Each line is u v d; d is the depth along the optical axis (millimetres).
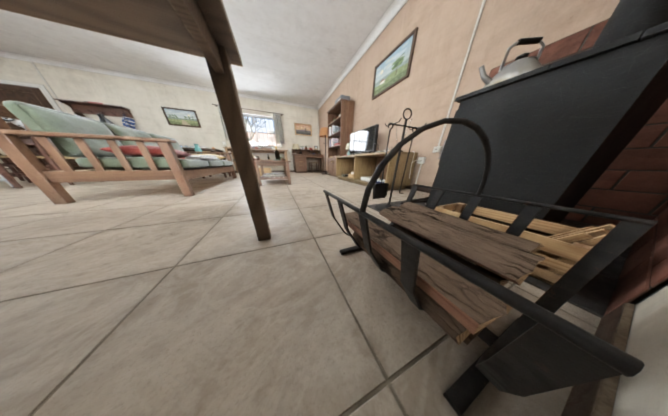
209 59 295
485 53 1020
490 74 1009
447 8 1176
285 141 4481
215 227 678
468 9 1064
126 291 340
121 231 629
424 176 1589
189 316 287
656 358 157
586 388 179
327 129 3472
